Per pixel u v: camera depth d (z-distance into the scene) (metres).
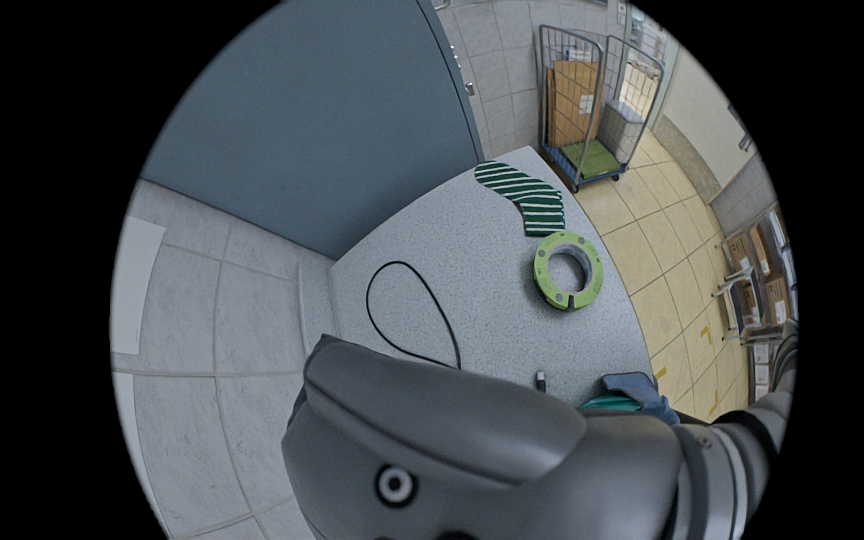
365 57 0.111
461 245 0.362
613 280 0.273
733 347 0.477
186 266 0.100
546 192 0.312
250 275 0.251
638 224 0.938
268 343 0.267
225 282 0.190
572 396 0.284
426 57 0.145
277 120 0.126
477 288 0.346
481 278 0.346
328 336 0.073
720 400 0.515
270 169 0.194
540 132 0.981
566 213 0.305
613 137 0.765
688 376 0.728
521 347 0.317
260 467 0.162
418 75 0.176
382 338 0.398
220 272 0.180
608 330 0.272
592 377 0.276
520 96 0.692
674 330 0.813
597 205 1.047
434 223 0.383
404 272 0.394
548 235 0.308
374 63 0.128
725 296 0.551
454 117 0.282
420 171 0.393
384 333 0.397
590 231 0.290
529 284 0.320
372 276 0.420
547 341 0.305
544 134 0.953
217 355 0.156
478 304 0.344
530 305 0.317
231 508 0.077
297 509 0.180
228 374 0.170
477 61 0.462
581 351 0.285
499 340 0.329
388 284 0.404
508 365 0.321
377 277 0.415
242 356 0.205
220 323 0.172
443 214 0.379
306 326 0.352
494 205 0.348
